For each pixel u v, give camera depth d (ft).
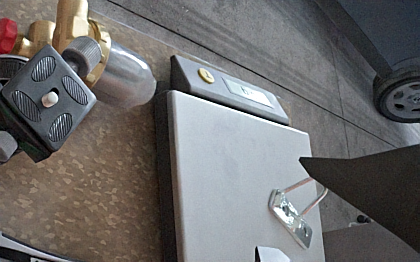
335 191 0.402
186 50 6.589
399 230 0.284
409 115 11.468
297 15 9.651
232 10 7.805
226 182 1.622
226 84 1.893
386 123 11.865
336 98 9.860
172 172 1.487
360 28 9.185
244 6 8.139
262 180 1.780
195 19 6.963
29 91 0.746
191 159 1.528
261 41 8.199
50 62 0.794
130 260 1.405
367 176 0.356
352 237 6.010
